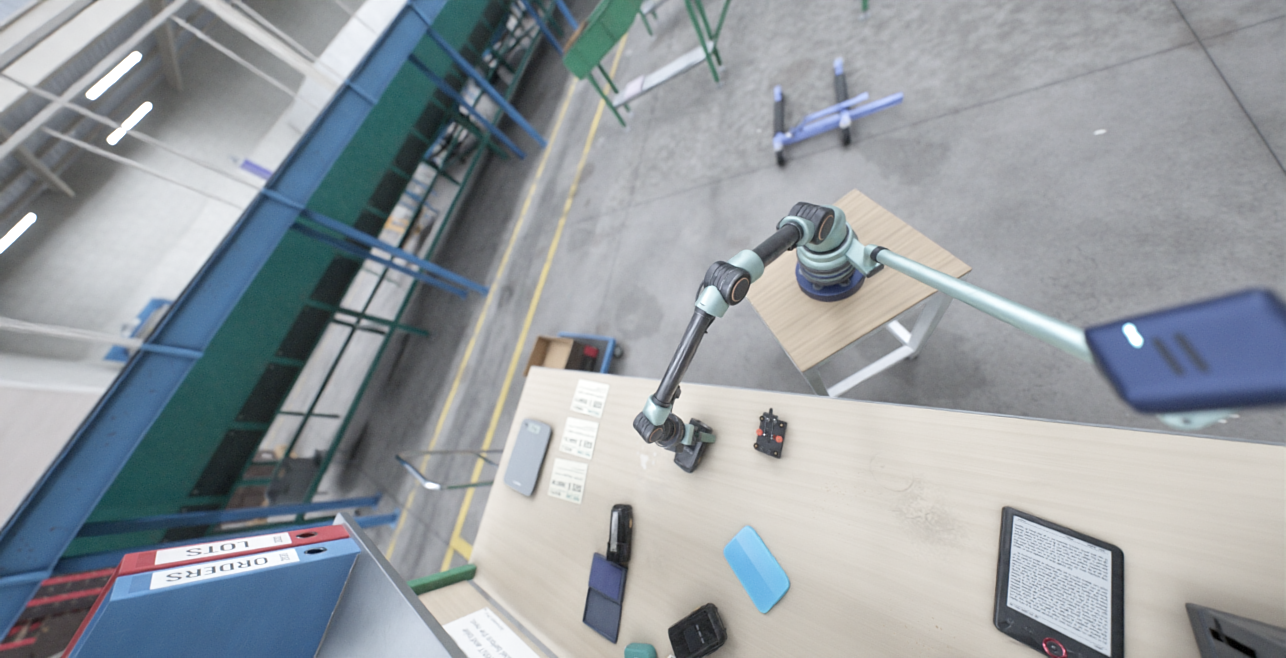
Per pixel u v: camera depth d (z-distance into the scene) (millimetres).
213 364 2628
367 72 2801
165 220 9866
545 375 1161
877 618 496
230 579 498
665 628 646
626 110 3411
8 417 5427
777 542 601
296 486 3357
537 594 833
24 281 8154
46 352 8349
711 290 496
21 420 5504
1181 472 404
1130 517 412
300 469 3385
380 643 496
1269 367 157
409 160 3858
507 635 760
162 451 2422
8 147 1897
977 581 458
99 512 2214
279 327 2937
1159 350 187
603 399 965
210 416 2607
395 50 2982
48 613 5403
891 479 549
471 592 896
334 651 551
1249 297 165
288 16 12204
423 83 4011
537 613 812
